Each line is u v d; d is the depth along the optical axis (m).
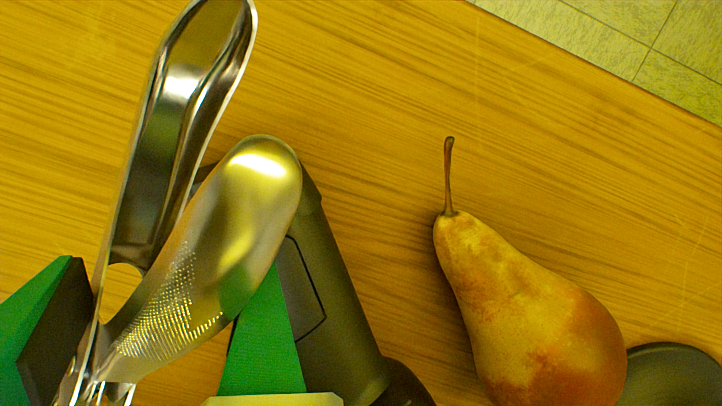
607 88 0.378
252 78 0.332
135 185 0.174
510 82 0.363
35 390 0.144
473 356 0.417
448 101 0.359
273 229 0.121
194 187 0.315
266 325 0.139
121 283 0.350
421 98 0.355
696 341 0.454
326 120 0.347
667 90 1.311
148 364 0.152
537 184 0.388
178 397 0.379
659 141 0.397
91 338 0.169
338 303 0.339
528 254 0.402
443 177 0.373
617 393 0.362
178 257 0.122
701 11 1.273
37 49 0.306
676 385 0.446
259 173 0.116
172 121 0.171
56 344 0.153
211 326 0.134
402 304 0.393
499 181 0.381
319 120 0.346
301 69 0.336
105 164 0.329
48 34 0.305
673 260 0.428
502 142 0.374
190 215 0.120
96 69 0.314
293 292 0.332
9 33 0.302
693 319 0.447
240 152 0.116
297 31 0.329
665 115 0.392
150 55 0.318
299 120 0.344
